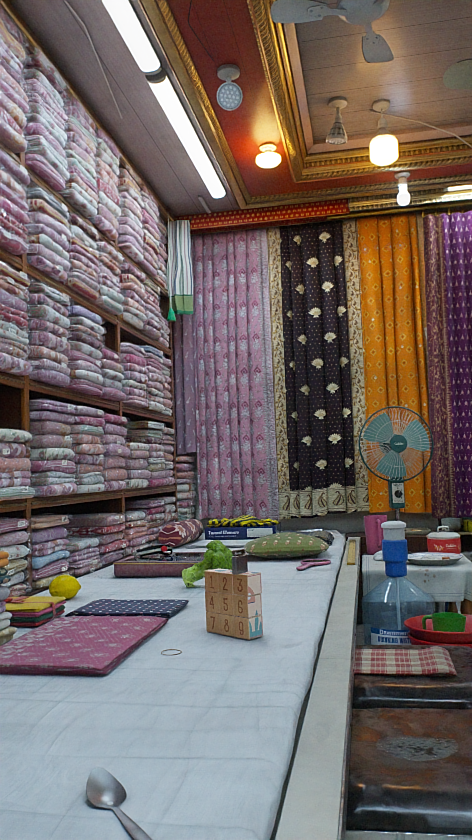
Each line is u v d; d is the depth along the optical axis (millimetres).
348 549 3220
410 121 3421
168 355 4075
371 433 3624
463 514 3883
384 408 3624
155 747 933
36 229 2384
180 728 1002
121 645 1429
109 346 3211
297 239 4199
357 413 4078
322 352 4125
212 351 4220
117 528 2995
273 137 3234
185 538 3490
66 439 2477
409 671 1457
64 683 1241
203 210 4109
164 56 2583
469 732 1131
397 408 4014
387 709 1245
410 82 3073
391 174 3693
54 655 1364
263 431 4132
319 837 726
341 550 3135
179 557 2572
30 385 2331
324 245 4157
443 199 3880
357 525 4142
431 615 2412
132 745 943
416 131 3488
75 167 2682
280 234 4210
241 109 2973
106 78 2688
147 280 3507
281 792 834
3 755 928
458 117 3399
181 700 1128
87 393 2805
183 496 4093
